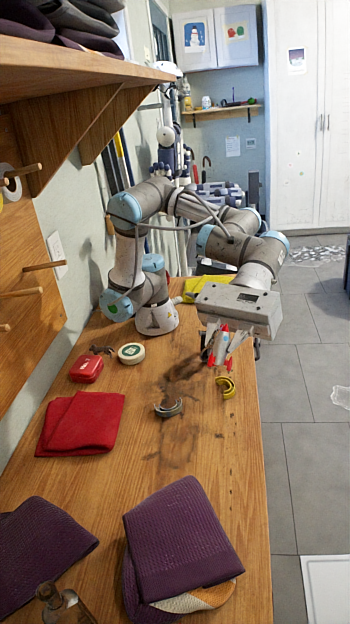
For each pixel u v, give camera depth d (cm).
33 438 76.7
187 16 298.7
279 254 65.3
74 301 107.5
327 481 143.0
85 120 72.0
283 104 304.2
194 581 45.8
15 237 75.1
